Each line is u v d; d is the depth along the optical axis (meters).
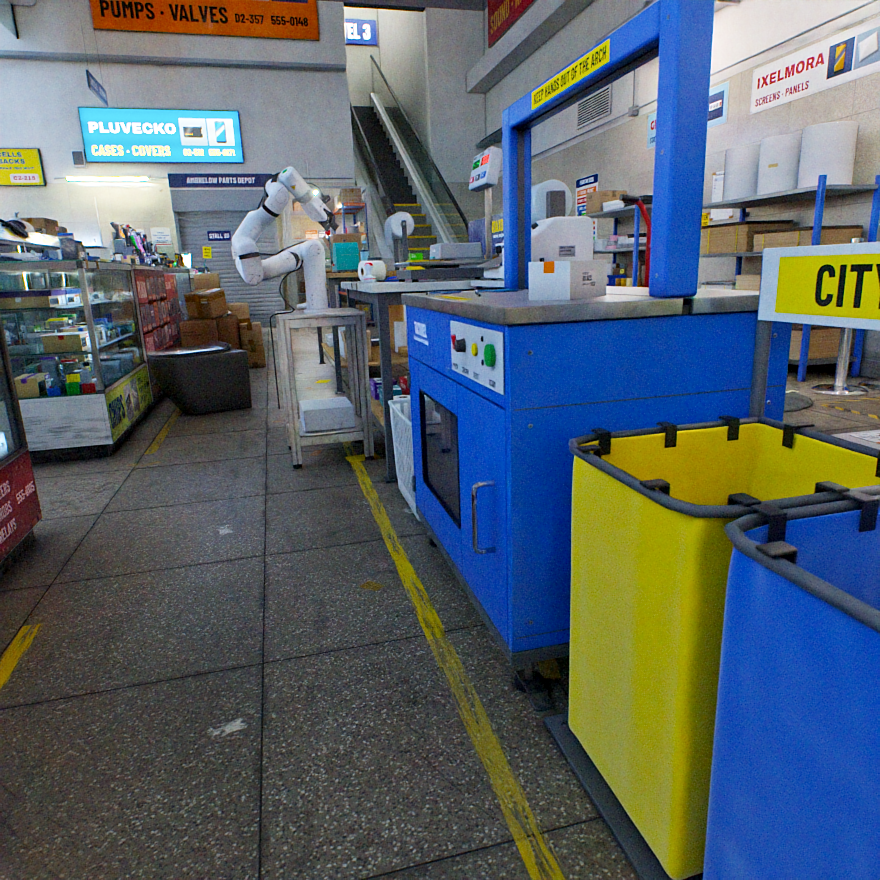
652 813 0.927
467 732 1.216
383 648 1.497
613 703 1.007
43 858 0.981
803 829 0.638
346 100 11.065
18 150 9.988
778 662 0.650
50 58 9.780
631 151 7.274
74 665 1.474
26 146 10.052
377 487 2.621
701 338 1.196
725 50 5.692
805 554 0.735
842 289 0.956
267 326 11.058
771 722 0.670
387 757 1.160
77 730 1.259
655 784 0.910
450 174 11.796
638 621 0.901
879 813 0.544
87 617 1.683
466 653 1.466
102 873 0.952
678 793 0.855
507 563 1.227
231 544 2.112
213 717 1.282
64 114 10.082
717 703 0.752
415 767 1.135
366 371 2.894
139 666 1.461
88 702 1.342
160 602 1.748
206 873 0.947
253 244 2.636
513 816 1.026
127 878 0.943
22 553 2.091
